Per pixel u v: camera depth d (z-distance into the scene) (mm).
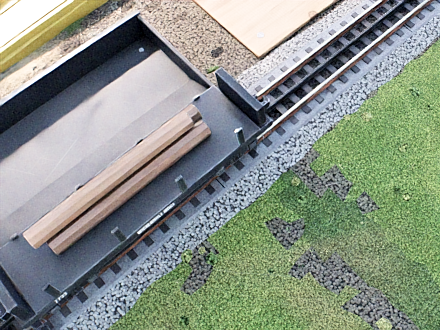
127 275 466
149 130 527
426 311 478
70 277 417
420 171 544
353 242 504
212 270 481
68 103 547
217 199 507
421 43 618
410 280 491
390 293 484
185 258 482
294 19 619
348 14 624
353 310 475
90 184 427
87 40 591
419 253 504
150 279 471
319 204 519
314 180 531
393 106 578
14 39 559
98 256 427
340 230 509
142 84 564
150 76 570
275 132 544
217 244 493
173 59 576
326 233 506
